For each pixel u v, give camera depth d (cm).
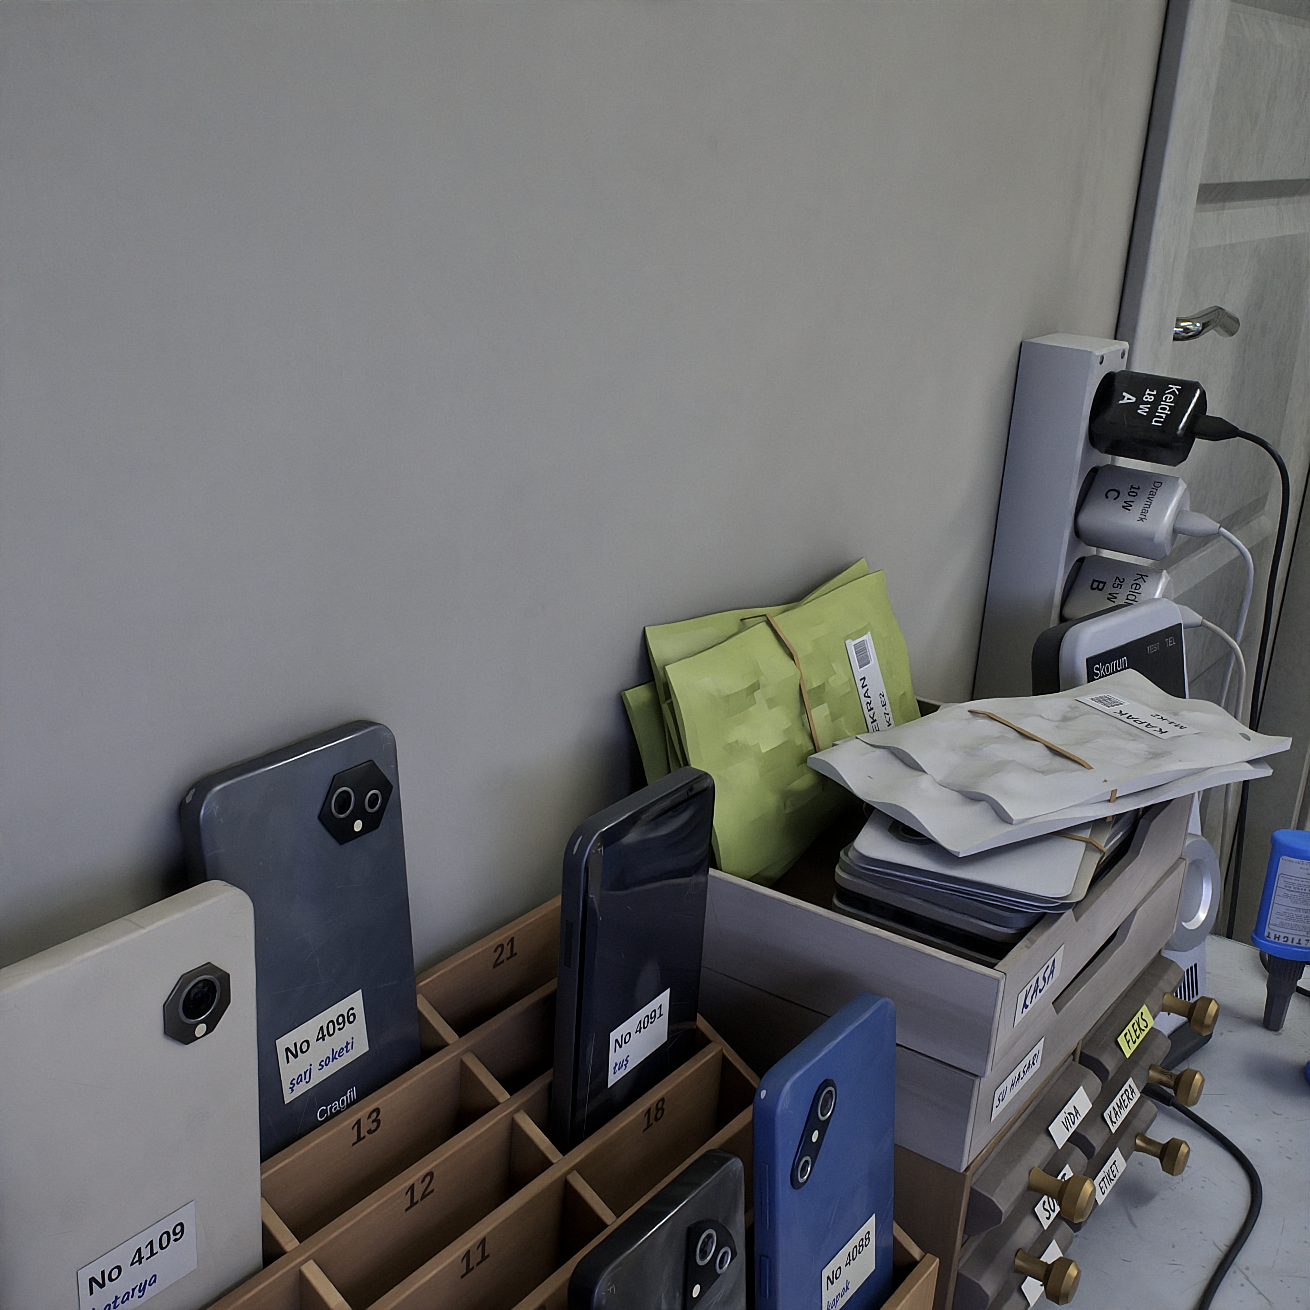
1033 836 57.5
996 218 78.5
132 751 42.3
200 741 44.2
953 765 60.9
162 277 39.4
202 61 38.9
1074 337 87.1
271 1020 46.2
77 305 37.7
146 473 40.5
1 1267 36.6
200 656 43.4
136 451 40.1
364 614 48.3
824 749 65.1
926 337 75.4
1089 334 92.9
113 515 40.0
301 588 45.9
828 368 68.3
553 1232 50.3
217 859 43.7
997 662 90.1
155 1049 38.7
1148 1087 78.3
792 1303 48.1
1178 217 96.2
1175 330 107.7
